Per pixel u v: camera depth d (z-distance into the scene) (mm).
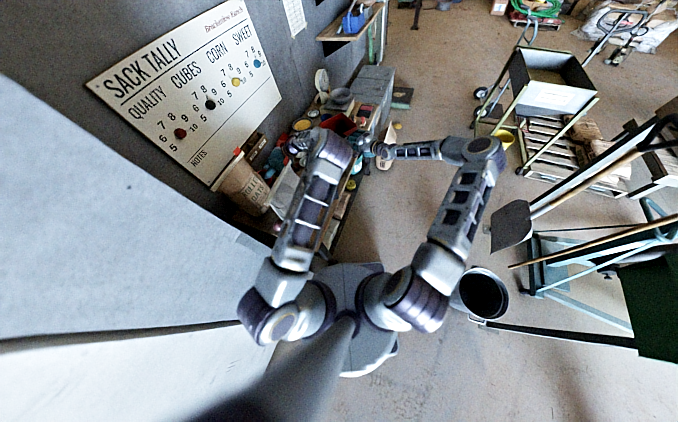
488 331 1382
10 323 240
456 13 4834
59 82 424
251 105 1057
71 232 292
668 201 1673
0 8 328
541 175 1965
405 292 421
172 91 678
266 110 1178
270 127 1281
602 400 1064
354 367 540
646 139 584
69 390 353
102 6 452
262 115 1158
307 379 119
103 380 415
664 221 517
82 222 304
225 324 785
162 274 469
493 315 1148
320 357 165
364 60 2747
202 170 885
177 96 700
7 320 237
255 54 972
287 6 1103
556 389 1138
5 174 215
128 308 404
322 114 1527
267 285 447
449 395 1218
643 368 1108
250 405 71
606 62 3038
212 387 844
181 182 821
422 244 512
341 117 1298
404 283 433
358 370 535
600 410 1042
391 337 570
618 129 2236
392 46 4039
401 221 1940
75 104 464
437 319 400
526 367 1231
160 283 468
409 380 1293
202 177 894
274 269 448
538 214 1084
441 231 479
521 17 4087
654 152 1550
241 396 74
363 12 1390
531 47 1638
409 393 1253
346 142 528
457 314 1471
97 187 315
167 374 597
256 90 1060
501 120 1649
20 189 229
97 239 330
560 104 1380
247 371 1140
